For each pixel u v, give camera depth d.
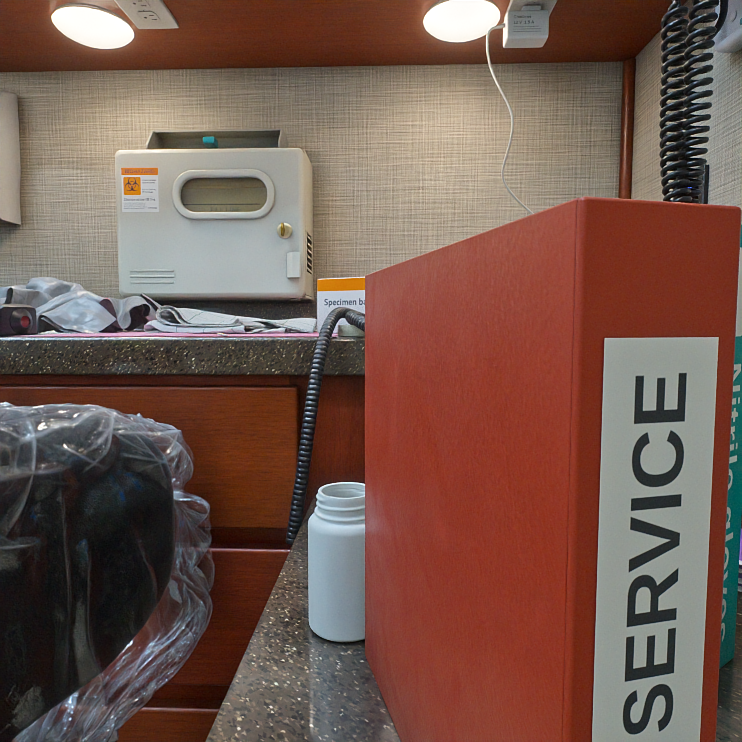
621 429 0.122
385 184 1.090
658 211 0.121
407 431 0.234
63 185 1.114
